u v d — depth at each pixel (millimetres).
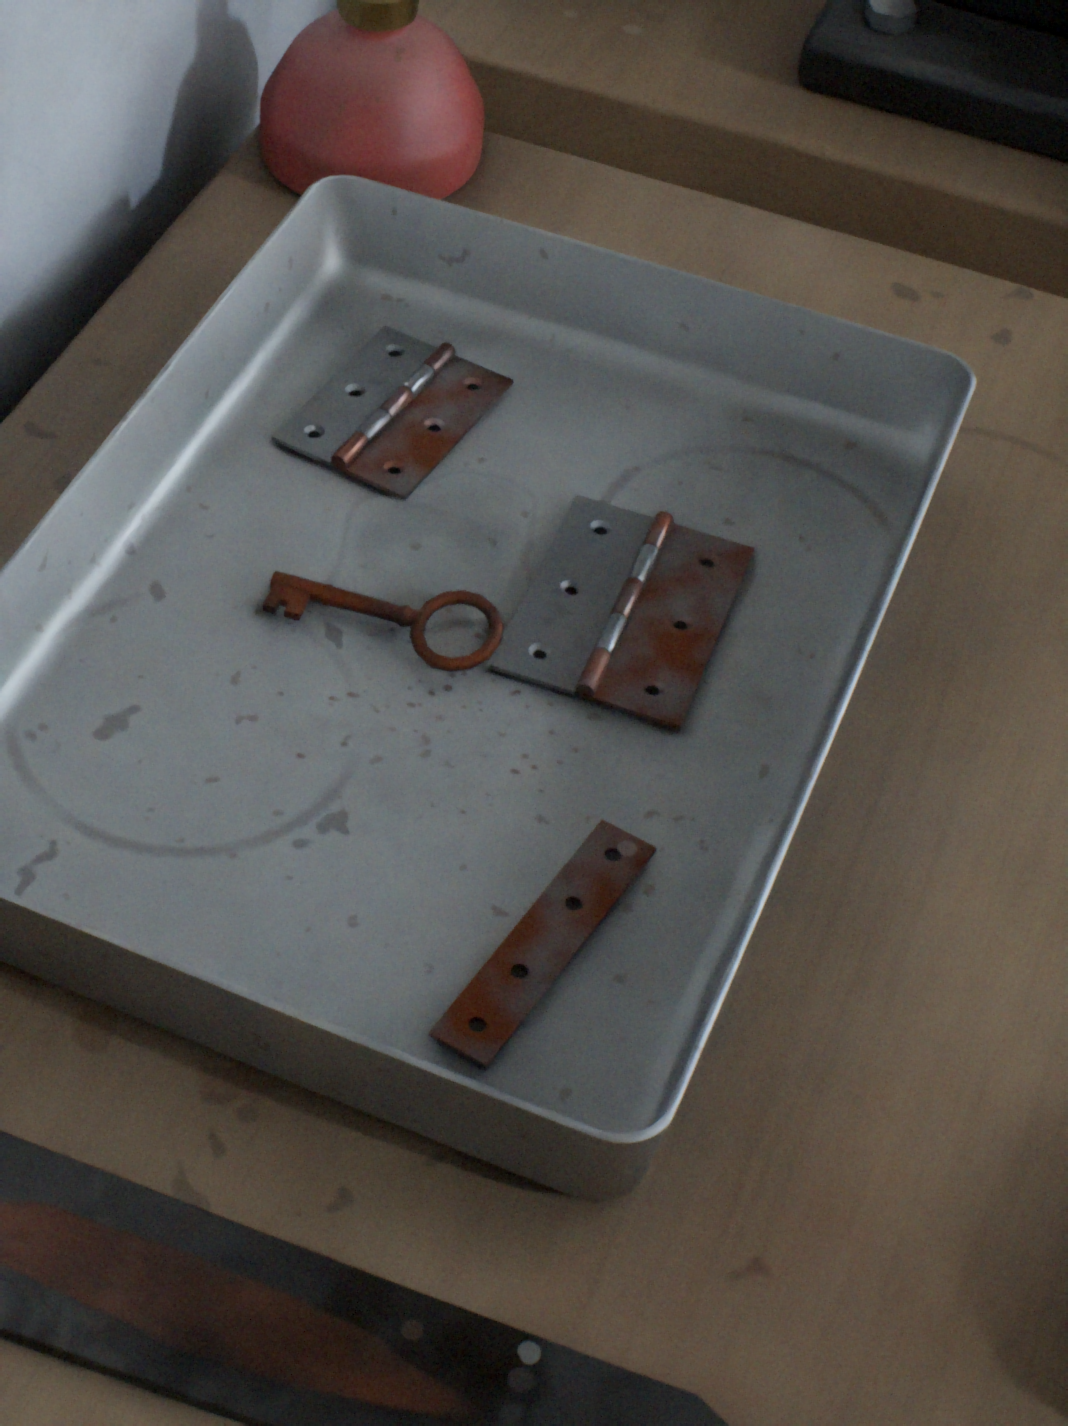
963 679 643
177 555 673
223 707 632
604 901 582
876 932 582
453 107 785
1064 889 591
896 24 852
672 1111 504
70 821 604
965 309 759
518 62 879
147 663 643
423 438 704
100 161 776
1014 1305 508
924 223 839
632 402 722
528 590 659
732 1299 510
